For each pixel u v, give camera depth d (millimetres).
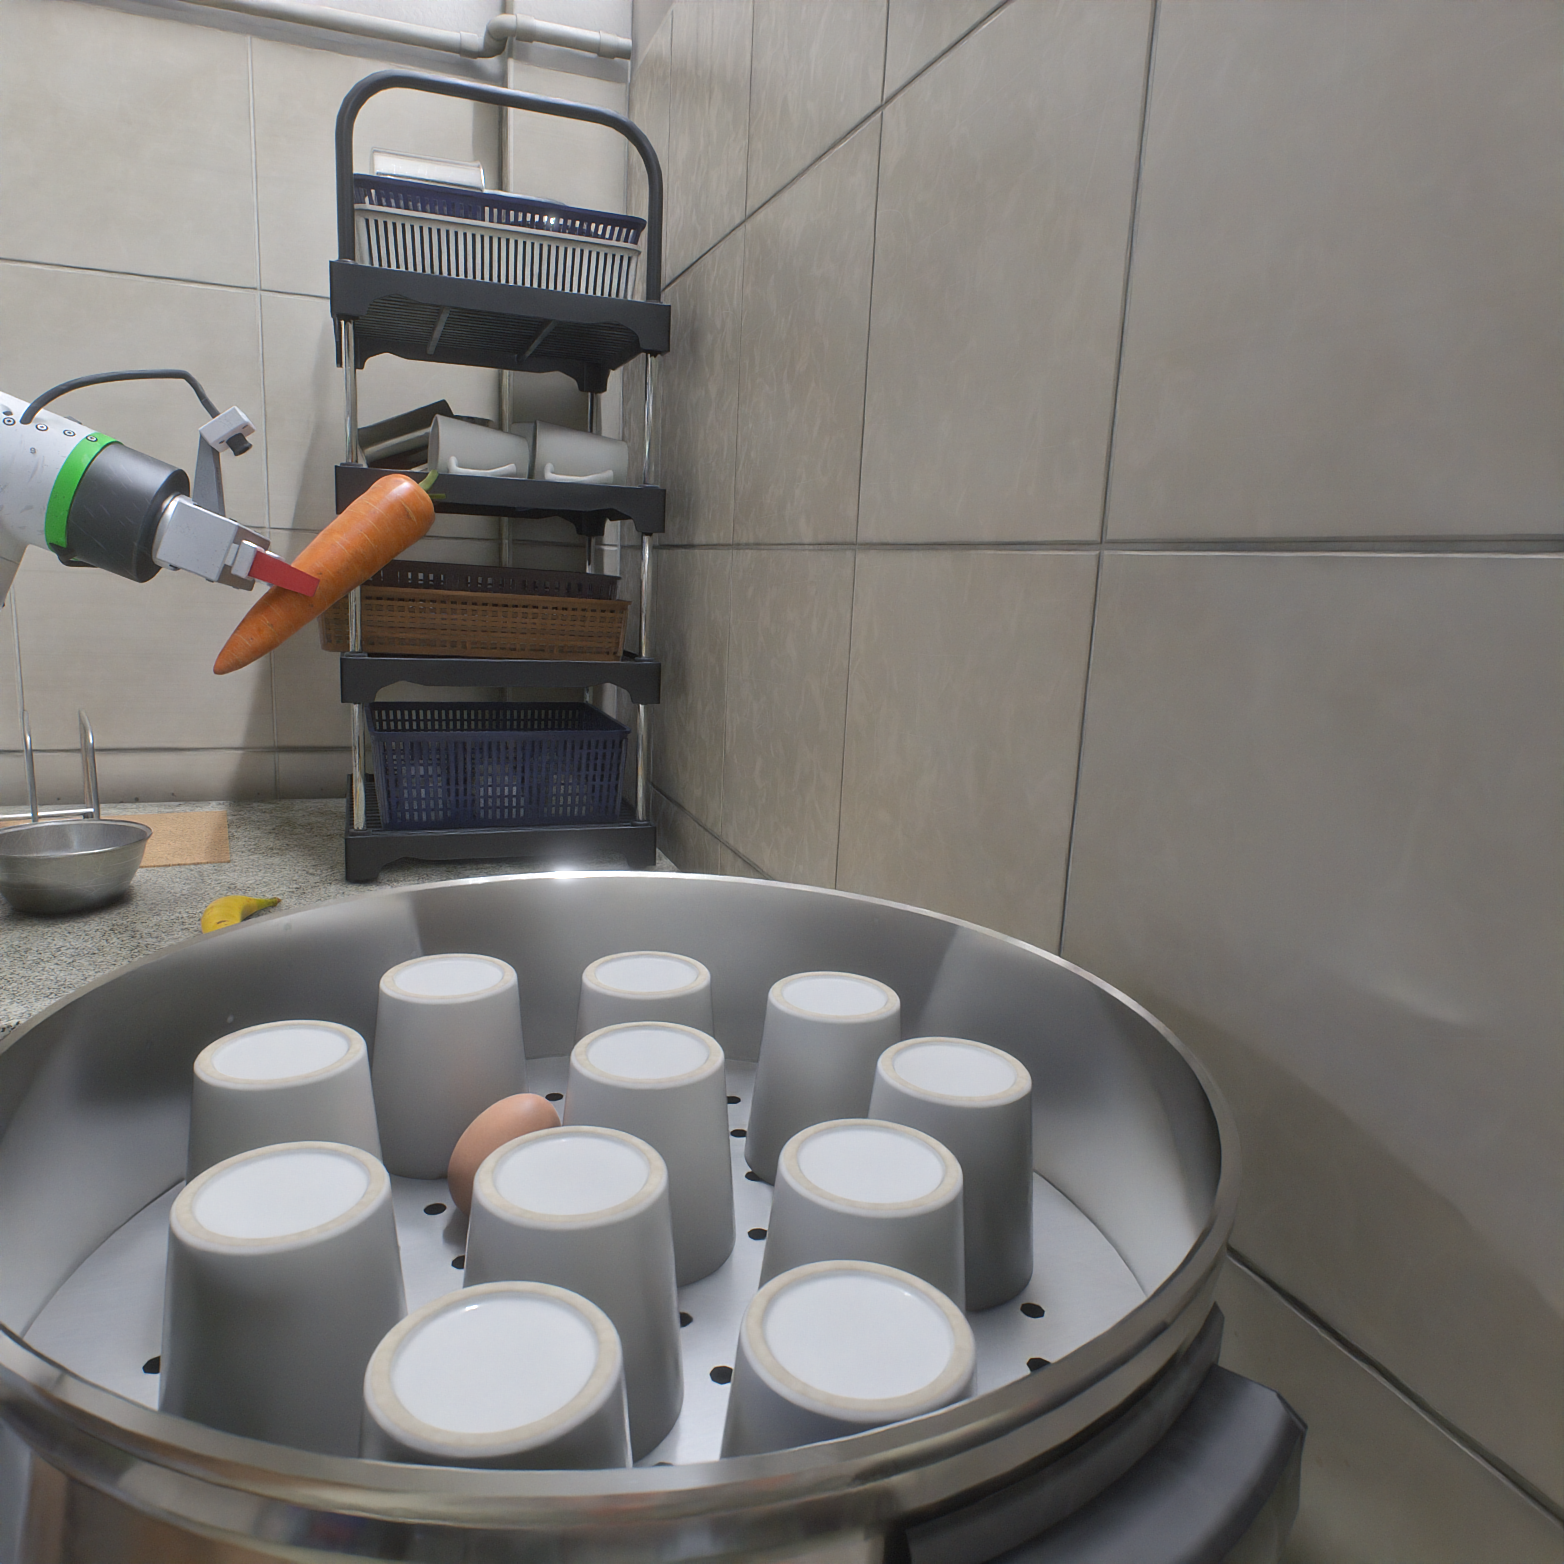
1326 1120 437
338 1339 317
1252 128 461
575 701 1612
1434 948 391
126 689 1483
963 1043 461
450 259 1150
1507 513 363
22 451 849
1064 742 594
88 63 1339
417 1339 275
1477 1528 380
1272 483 455
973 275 670
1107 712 559
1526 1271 362
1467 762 378
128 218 1383
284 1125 400
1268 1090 464
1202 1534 244
